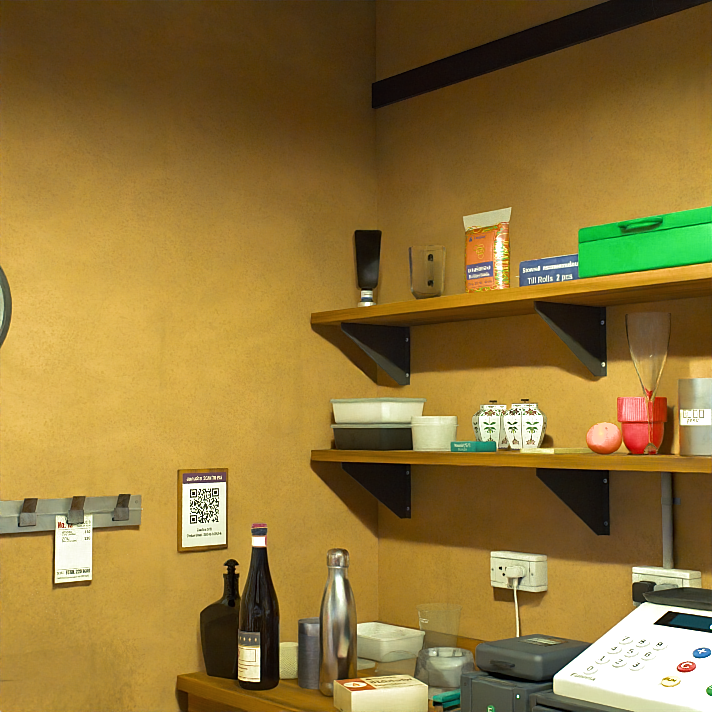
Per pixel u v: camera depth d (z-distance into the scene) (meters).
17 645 2.121
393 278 2.686
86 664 2.206
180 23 2.415
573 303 2.156
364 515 2.669
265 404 2.505
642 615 1.804
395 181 2.694
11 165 2.160
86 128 2.264
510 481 2.386
